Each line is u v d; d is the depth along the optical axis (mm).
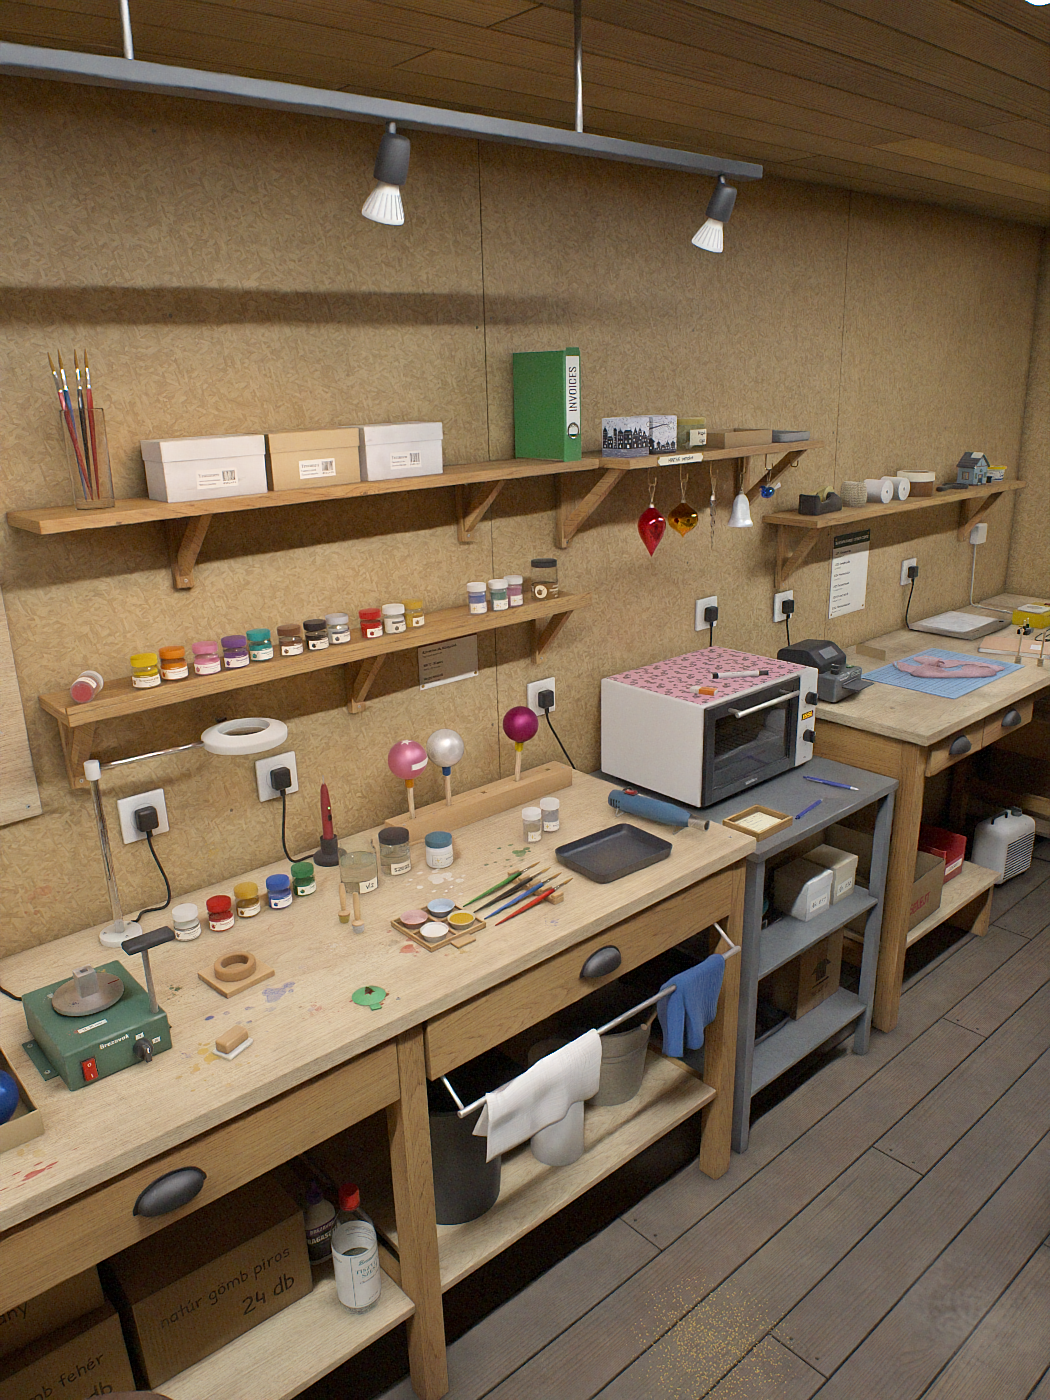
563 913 1812
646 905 1881
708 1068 2254
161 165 1602
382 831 1970
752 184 2526
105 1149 1273
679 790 2368
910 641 3346
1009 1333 1909
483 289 2066
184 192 1635
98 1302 1521
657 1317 1980
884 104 1855
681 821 2091
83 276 1564
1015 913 3403
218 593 1832
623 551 2506
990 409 3610
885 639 3378
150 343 1655
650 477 2512
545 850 2052
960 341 3369
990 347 3515
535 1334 1952
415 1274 1710
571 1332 1954
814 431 2926
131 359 1641
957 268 3259
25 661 1635
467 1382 1858
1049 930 3293
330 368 1879
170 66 956
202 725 1867
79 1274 1490
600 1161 2055
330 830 2010
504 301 2105
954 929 3322
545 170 2100
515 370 2141
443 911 1790
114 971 1554
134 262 1609
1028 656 3129
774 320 2698
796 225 2674
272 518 1869
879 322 3027
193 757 1869
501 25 1388
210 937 1763
